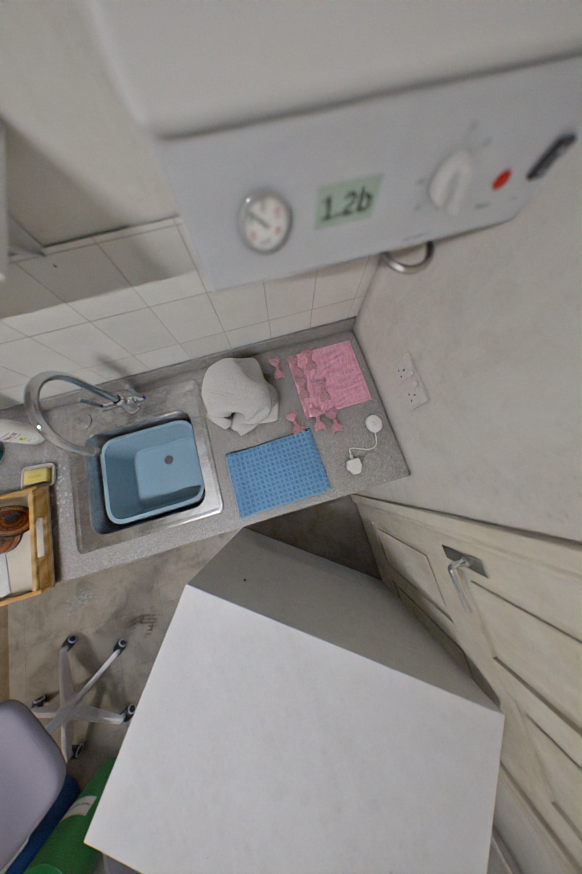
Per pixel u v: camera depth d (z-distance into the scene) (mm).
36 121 273
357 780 563
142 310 548
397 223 232
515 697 570
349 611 844
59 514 732
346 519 1571
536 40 135
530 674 510
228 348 781
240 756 575
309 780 564
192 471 933
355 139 162
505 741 661
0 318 472
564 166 255
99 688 1376
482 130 178
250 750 577
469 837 540
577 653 396
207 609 644
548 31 133
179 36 104
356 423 789
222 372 635
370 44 120
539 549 386
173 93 117
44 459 770
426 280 482
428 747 576
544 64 153
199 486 920
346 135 159
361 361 838
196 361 782
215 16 102
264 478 742
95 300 492
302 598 816
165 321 598
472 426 471
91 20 97
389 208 216
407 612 1027
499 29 127
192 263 476
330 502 1596
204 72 114
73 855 964
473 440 478
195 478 927
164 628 1441
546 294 300
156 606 1467
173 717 592
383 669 611
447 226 252
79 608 1468
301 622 673
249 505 716
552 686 463
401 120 160
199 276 507
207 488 743
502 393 392
